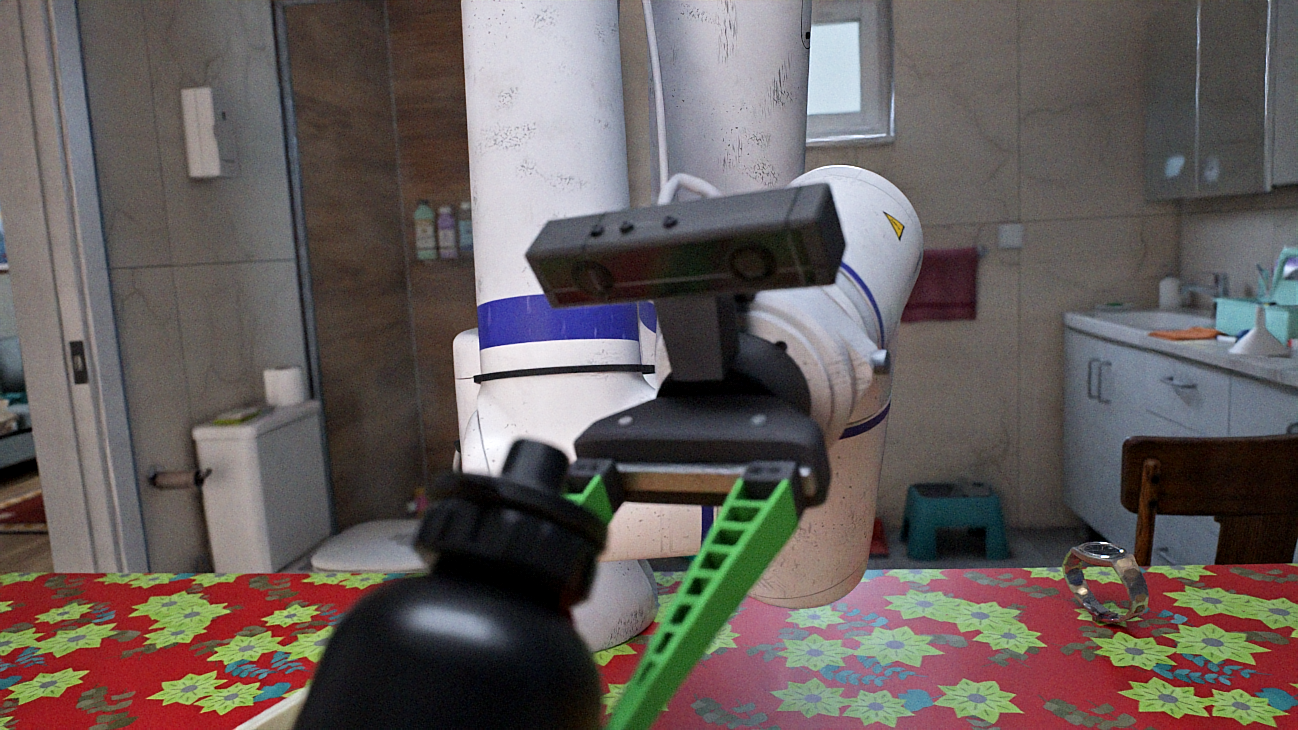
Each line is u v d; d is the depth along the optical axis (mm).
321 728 193
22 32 1742
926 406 3460
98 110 1894
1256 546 1185
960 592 867
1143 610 755
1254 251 2779
